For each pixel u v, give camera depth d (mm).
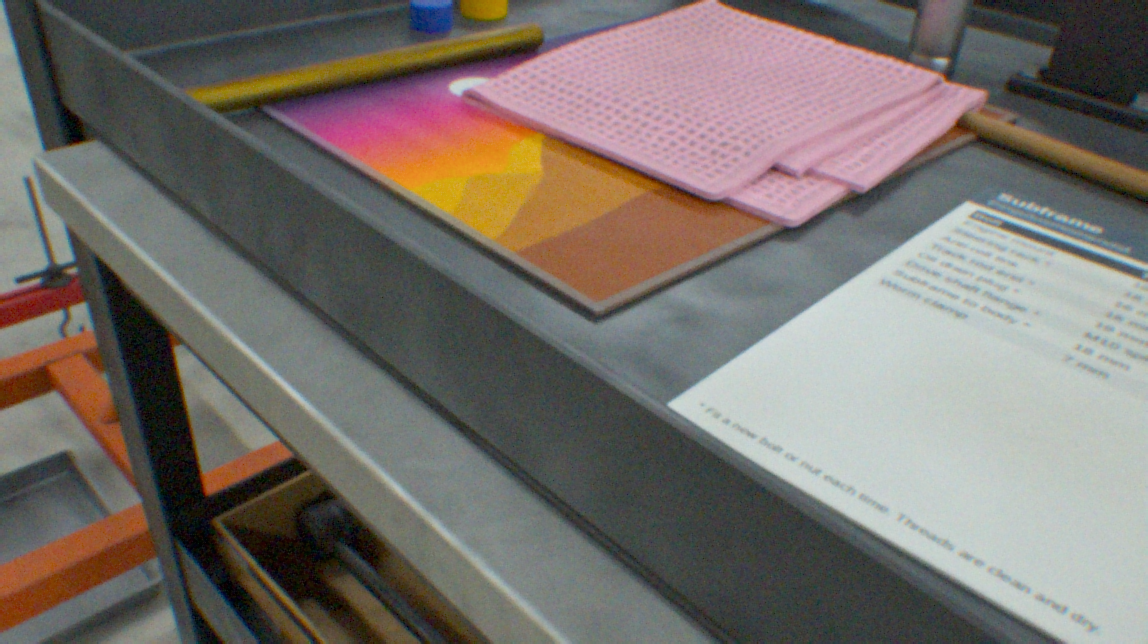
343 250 271
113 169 386
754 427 252
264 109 410
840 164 377
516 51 482
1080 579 213
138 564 1134
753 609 194
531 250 321
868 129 402
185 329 323
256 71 454
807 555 177
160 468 587
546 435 228
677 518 202
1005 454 248
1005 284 320
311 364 285
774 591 187
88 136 417
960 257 334
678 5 583
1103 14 443
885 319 298
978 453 247
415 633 558
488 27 528
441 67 460
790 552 180
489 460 254
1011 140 414
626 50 459
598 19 551
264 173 292
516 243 324
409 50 445
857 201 370
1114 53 445
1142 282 326
